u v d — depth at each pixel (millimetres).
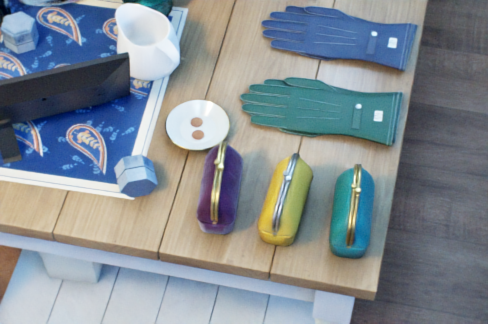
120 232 1589
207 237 1584
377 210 1610
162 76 1730
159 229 1591
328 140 1681
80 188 1631
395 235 2472
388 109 1690
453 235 2472
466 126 2644
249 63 1767
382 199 1620
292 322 2145
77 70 1545
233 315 2153
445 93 2701
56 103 1613
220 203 1526
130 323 2144
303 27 1797
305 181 1567
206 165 1581
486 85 2715
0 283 2404
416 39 1796
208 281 1736
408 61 1769
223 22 1817
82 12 1828
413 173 2567
